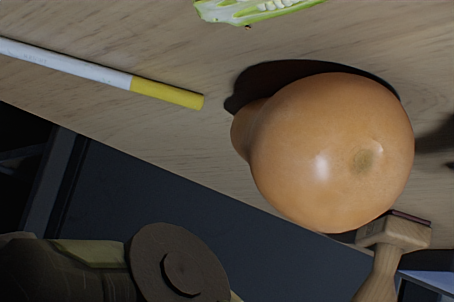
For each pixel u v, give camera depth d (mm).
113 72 528
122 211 1548
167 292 117
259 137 424
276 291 1130
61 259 111
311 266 1093
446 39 382
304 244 1119
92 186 1683
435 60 404
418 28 380
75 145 1807
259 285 1162
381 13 377
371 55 417
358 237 688
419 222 646
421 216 643
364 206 421
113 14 456
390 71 428
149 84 527
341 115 410
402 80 434
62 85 589
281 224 1171
